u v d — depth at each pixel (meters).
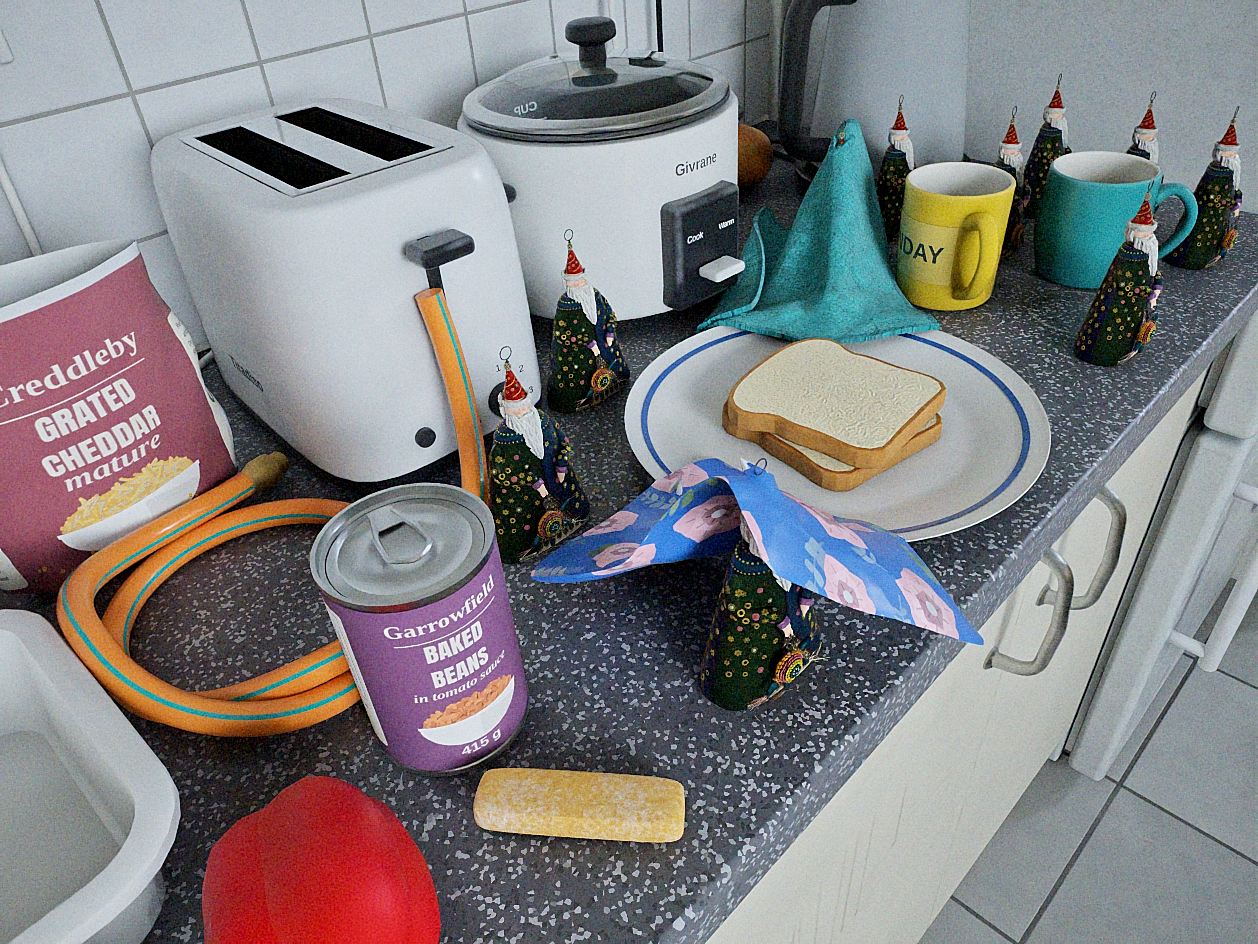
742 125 0.909
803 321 0.656
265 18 0.674
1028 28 0.892
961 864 1.040
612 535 0.468
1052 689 1.008
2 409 0.438
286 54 0.695
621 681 0.429
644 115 0.619
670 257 0.663
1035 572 0.705
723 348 0.648
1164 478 0.986
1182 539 1.030
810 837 0.547
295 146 0.545
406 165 0.501
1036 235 0.722
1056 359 0.633
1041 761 1.188
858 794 0.587
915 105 0.816
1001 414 0.559
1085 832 1.290
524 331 0.573
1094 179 0.728
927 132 0.830
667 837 0.354
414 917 0.298
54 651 0.391
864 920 0.766
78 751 0.385
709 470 0.526
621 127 0.612
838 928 0.705
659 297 0.691
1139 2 0.814
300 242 0.461
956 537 0.493
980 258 0.639
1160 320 0.667
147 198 0.665
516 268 0.551
